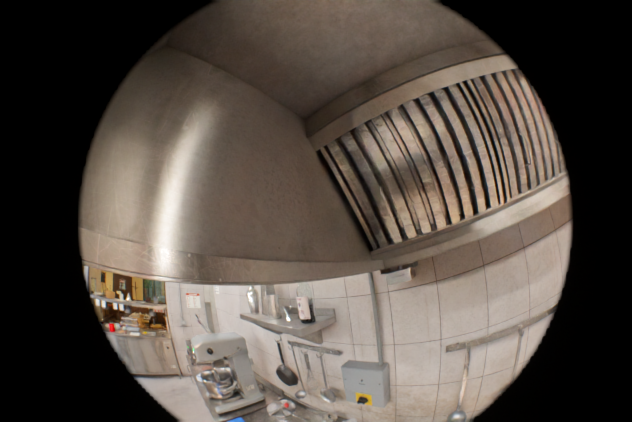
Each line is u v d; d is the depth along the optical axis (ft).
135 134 0.306
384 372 1.504
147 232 0.355
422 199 1.382
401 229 1.693
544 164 0.493
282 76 1.047
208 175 0.643
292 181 1.144
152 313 4.777
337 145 1.463
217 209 0.650
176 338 5.221
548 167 0.455
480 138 0.850
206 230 0.580
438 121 0.984
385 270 1.855
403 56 0.853
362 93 1.176
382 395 1.322
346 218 1.609
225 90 0.806
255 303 2.994
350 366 1.809
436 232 1.392
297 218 1.070
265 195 0.913
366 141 1.341
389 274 1.660
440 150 1.183
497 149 0.790
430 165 1.291
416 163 1.241
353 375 1.694
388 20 0.522
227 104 0.809
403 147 1.334
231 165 0.768
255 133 0.973
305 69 1.017
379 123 1.219
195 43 0.434
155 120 0.392
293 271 0.704
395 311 1.868
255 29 0.542
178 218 0.483
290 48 0.790
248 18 0.427
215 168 0.682
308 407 2.065
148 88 0.307
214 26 0.377
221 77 0.782
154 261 0.277
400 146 1.342
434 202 1.307
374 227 1.677
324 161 1.640
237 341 2.912
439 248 1.295
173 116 0.482
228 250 0.641
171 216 0.458
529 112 0.394
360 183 1.565
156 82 0.341
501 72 0.410
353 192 1.610
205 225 0.582
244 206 0.778
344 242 1.438
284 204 1.015
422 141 1.149
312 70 1.037
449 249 1.238
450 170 1.159
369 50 0.843
